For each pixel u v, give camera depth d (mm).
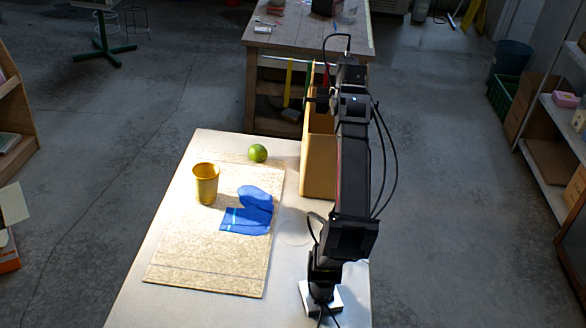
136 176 2775
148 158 2921
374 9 5282
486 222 2737
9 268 2153
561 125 2758
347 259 899
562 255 2452
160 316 1100
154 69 3855
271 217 1366
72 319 2002
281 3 3115
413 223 2673
